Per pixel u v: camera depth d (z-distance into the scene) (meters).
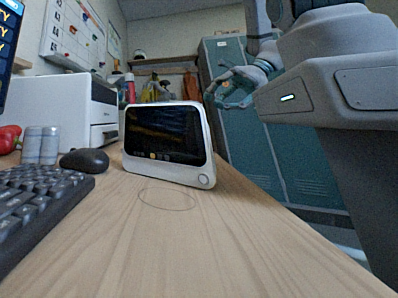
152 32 3.218
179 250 0.143
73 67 1.118
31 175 0.244
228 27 2.803
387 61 0.185
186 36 2.981
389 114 0.174
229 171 0.364
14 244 0.127
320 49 0.322
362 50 0.288
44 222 0.156
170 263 0.130
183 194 0.249
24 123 0.571
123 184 0.282
